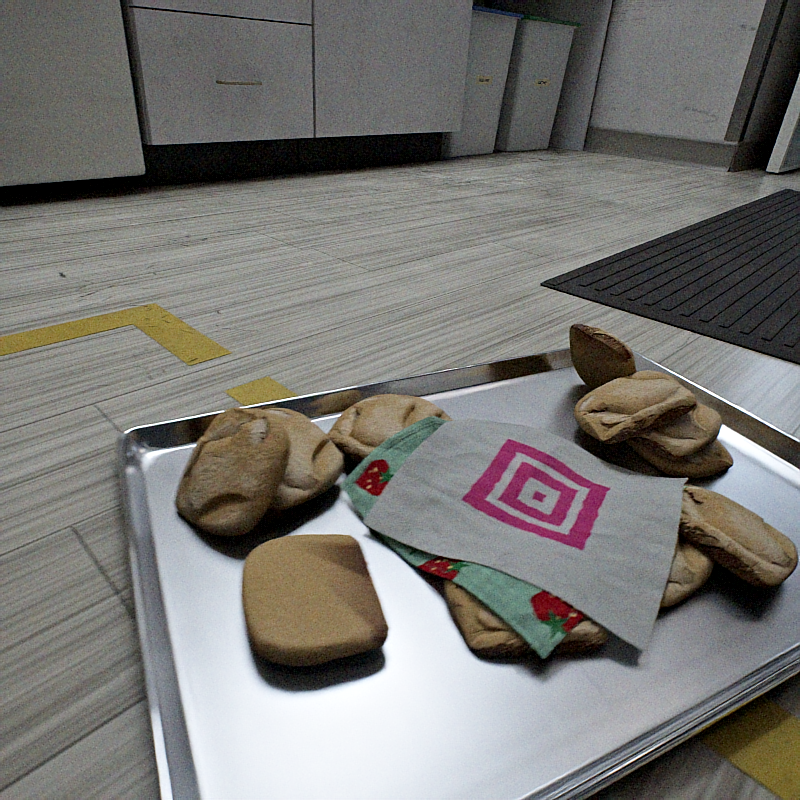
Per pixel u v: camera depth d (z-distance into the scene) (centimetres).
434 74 177.5
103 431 49.6
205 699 29.4
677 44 217.3
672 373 60.7
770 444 51.9
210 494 38.5
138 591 32.6
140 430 46.8
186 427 48.2
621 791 26.7
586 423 50.0
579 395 59.4
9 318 68.8
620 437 47.4
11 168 112.2
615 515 40.1
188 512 39.9
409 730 28.6
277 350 65.0
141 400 54.3
